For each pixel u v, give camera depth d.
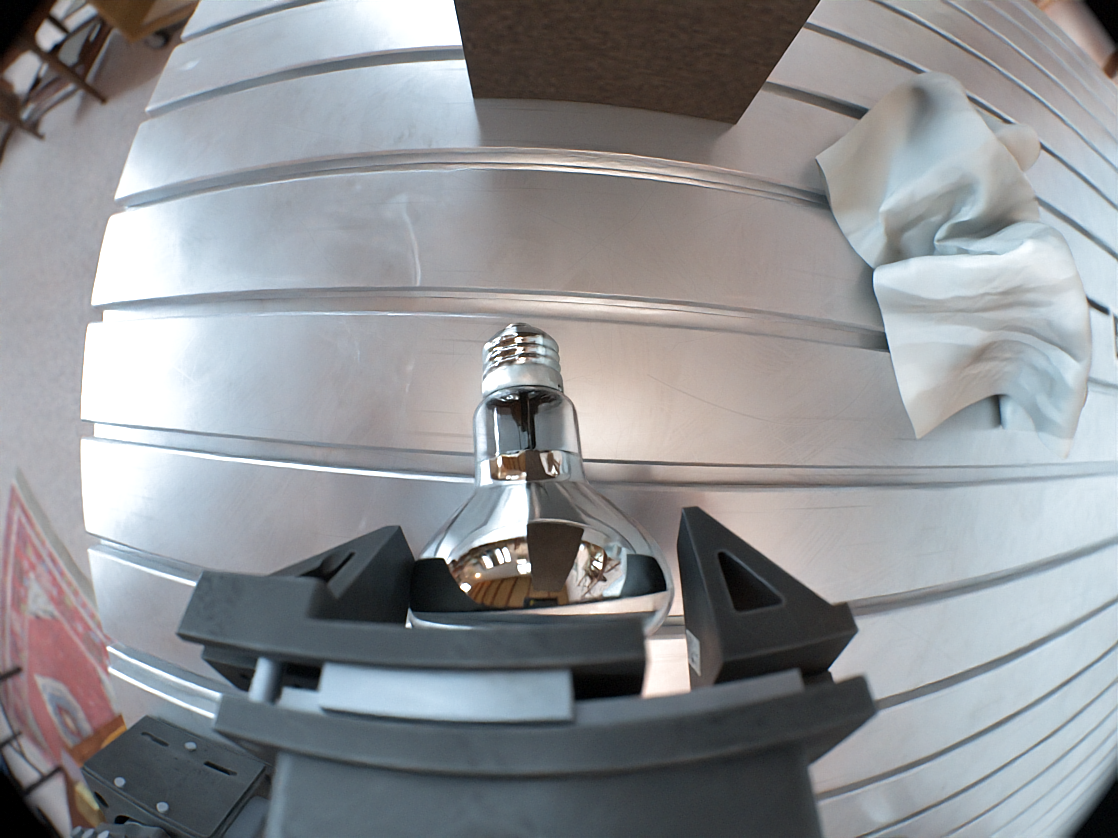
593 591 0.109
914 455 0.188
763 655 0.088
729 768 0.053
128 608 0.172
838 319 0.187
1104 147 0.207
